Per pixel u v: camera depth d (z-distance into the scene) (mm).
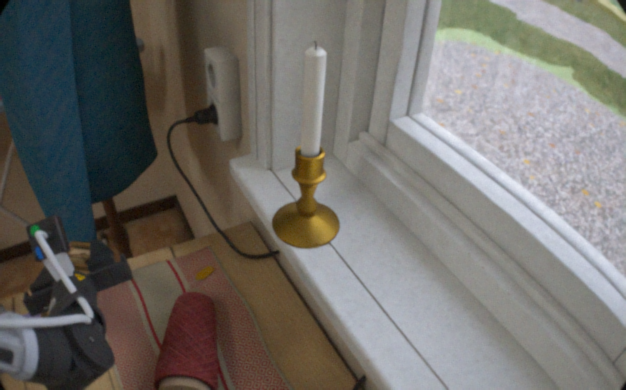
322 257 484
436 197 490
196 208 1390
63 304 356
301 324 594
